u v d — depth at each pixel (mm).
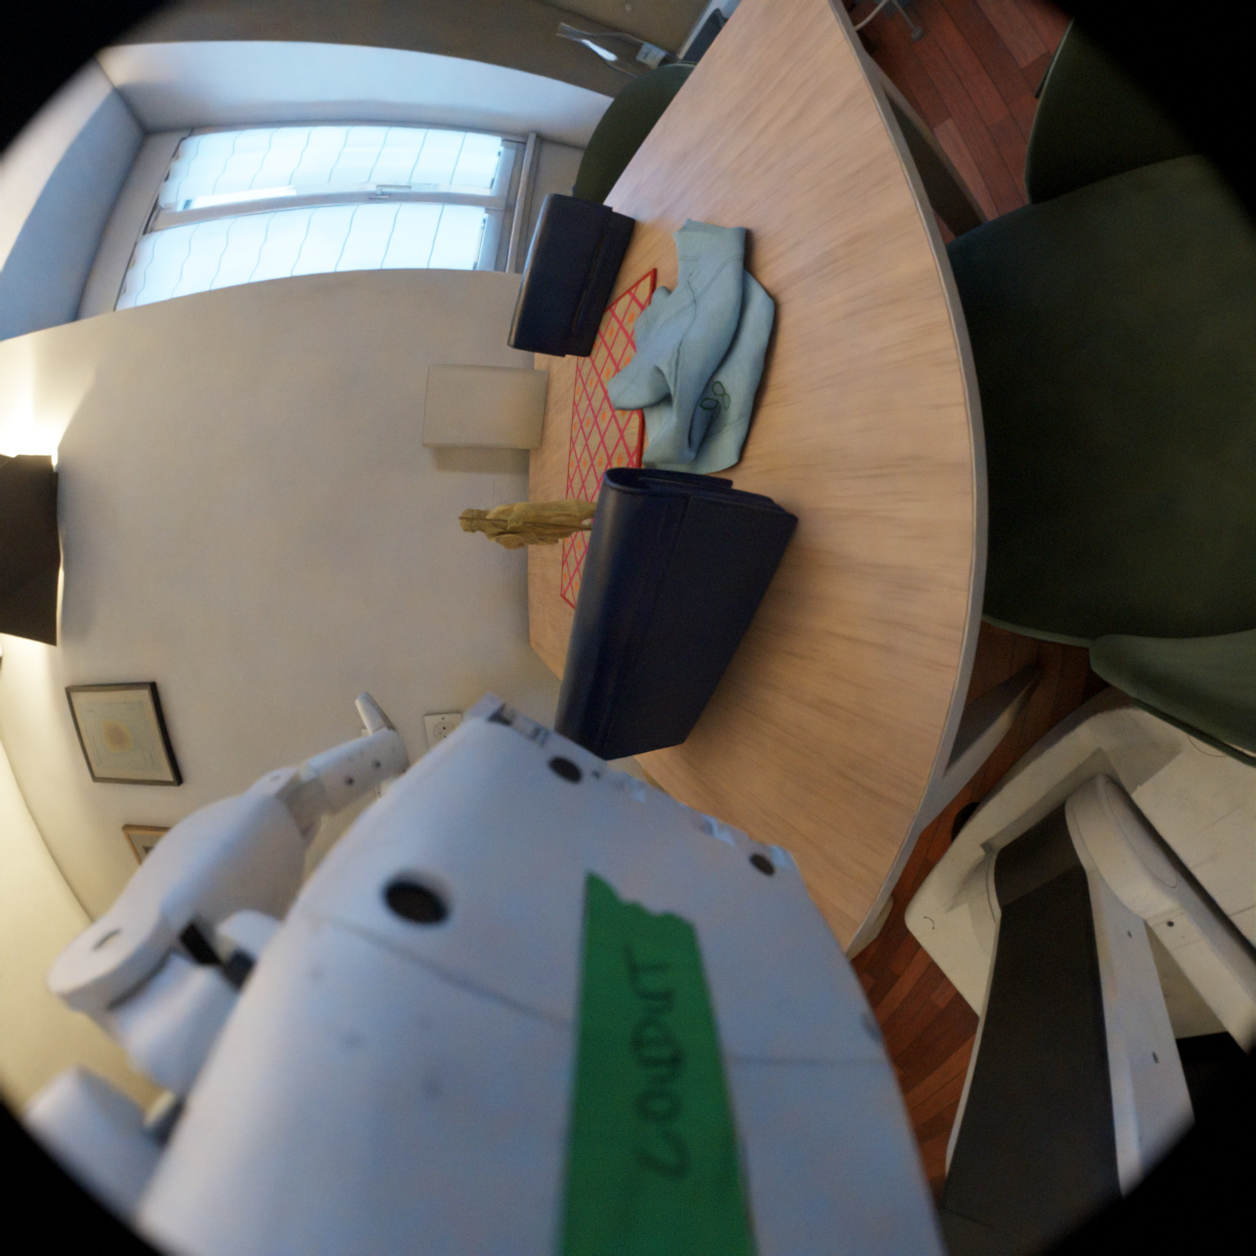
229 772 604
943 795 206
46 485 275
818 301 140
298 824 60
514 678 857
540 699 887
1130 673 112
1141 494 113
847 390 142
